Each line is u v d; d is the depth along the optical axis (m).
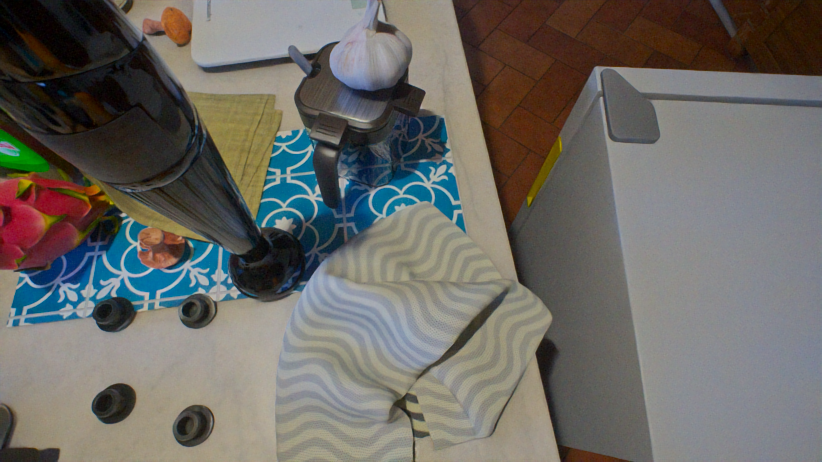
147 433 0.324
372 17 0.283
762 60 1.514
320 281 0.327
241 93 0.459
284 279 0.349
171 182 0.196
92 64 0.140
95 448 0.320
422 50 0.484
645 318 0.405
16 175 0.350
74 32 0.132
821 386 0.380
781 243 0.436
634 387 0.395
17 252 0.313
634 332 0.401
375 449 0.315
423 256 0.375
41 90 0.136
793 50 1.406
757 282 0.419
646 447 0.369
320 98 0.329
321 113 0.324
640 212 0.451
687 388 0.379
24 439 0.323
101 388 0.337
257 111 0.445
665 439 0.363
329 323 0.343
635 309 0.408
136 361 0.346
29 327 0.357
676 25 1.748
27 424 0.327
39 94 0.137
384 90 0.332
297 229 0.390
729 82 0.523
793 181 0.466
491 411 0.314
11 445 0.321
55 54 0.130
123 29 0.149
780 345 0.394
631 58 1.675
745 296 0.413
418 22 0.502
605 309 0.466
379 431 0.320
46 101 0.139
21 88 0.134
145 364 0.345
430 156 0.423
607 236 0.471
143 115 0.162
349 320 0.337
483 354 0.334
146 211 0.383
